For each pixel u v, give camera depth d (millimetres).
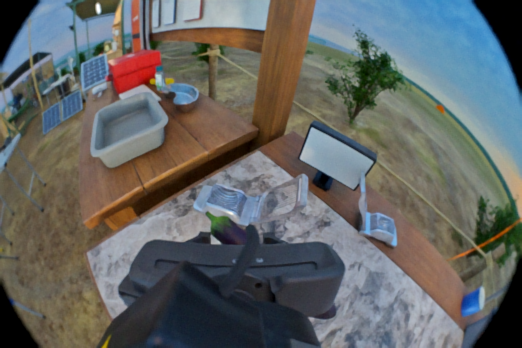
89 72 1728
